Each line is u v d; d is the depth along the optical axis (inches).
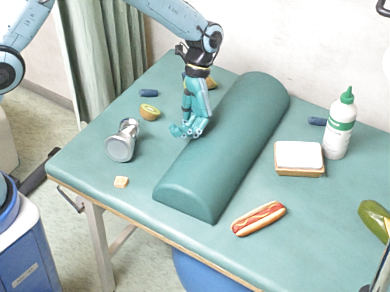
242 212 57.27
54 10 63.60
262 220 55.19
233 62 73.76
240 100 62.88
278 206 56.23
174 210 57.41
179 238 55.57
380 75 63.18
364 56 62.75
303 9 63.16
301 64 68.00
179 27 52.72
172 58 73.81
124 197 58.51
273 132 64.85
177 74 71.67
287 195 58.75
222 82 70.67
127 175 60.49
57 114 101.91
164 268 80.92
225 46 72.78
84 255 82.38
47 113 102.07
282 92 65.49
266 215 55.66
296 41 66.31
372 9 58.87
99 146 63.31
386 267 31.13
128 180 59.83
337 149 60.69
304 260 53.62
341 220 56.70
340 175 60.59
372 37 60.82
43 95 104.03
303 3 62.70
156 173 60.68
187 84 57.85
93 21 65.35
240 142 59.42
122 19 70.81
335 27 62.42
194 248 55.05
